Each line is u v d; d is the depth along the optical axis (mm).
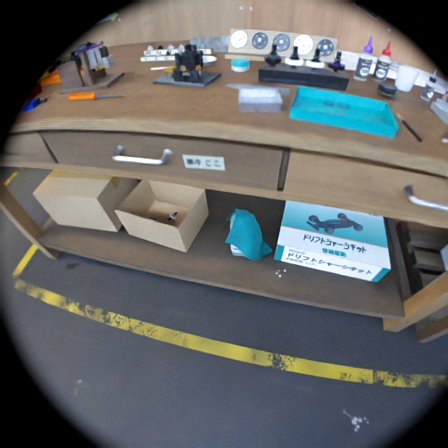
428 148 281
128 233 941
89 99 379
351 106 347
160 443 626
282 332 856
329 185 380
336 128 300
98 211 846
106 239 920
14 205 775
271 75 396
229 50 531
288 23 614
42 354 764
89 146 418
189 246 897
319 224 848
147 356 794
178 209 1022
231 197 1079
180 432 651
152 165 427
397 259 885
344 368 772
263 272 834
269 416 685
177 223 971
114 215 906
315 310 909
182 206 1026
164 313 895
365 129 294
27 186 1393
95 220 899
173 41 698
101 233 940
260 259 869
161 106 341
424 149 279
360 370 766
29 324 832
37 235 913
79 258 1045
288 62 381
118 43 732
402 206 378
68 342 805
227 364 785
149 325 864
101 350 797
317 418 678
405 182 340
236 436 649
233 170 398
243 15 618
